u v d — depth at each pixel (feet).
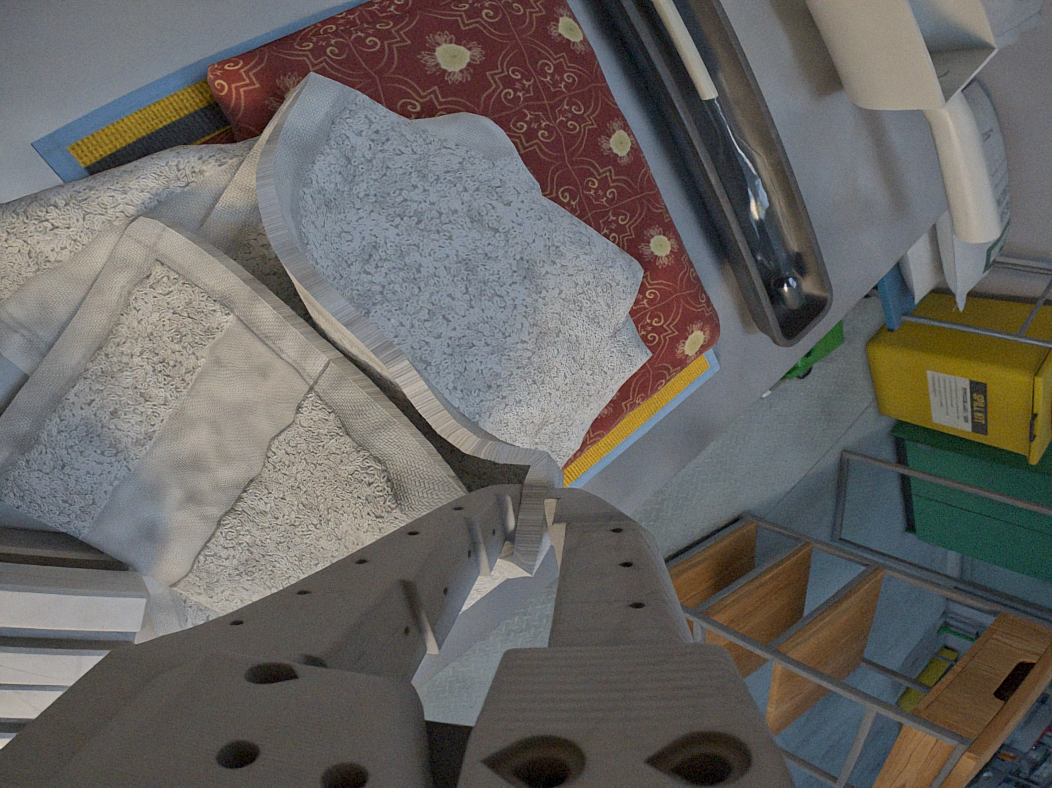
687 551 6.036
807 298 1.142
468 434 0.392
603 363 0.714
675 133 0.862
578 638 0.224
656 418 1.025
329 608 0.254
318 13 0.577
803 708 5.409
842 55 0.944
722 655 0.165
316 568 0.517
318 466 0.478
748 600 5.478
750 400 1.177
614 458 0.996
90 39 0.478
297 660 0.213
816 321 1.115
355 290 0.528
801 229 1.040
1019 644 4.109
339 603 0.259
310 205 0.479
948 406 6.796
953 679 3.965
